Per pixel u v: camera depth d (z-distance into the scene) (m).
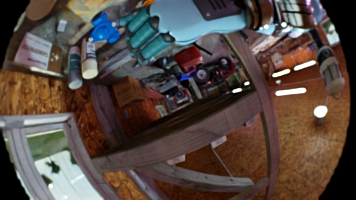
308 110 0.656
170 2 0.056
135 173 0.636
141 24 0.078
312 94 0.727
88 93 0.622
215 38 2.768
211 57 4.644
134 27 0.080
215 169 1.179
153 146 0.366
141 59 0.096
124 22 0.082
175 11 0.059
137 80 1.077
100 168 0.378
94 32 0.226
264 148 0.954
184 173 0.680
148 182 0.698
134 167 0.367
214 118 0.357
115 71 0.645
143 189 0.592
